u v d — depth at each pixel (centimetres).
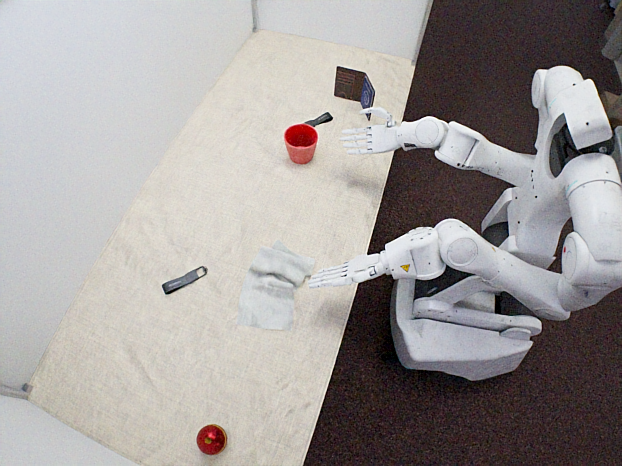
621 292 178.8
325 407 153.7
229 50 144.1
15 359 77.8
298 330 93.1
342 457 143.2
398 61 148.9
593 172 57.0
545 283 75.6
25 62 61.8
